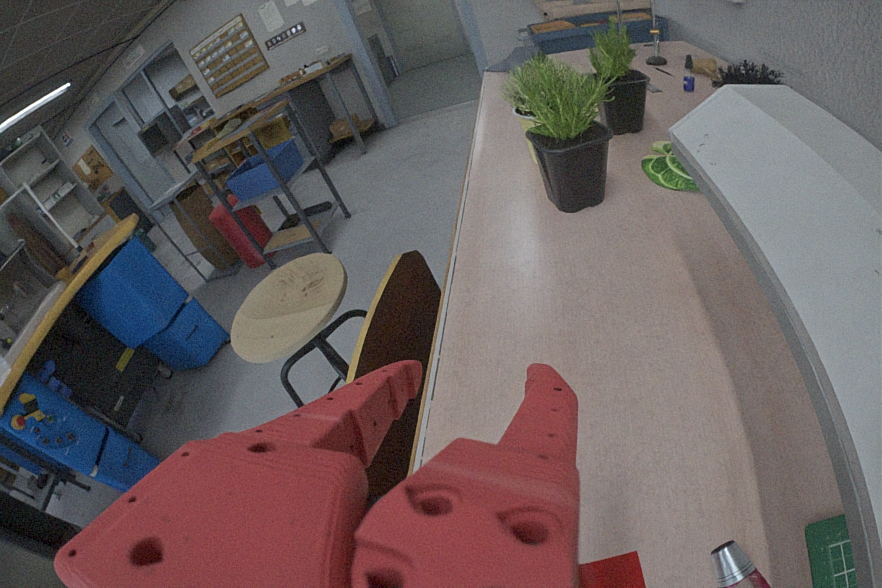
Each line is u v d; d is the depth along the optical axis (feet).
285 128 6.508
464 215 2.007
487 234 1.828
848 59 1.278
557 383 0.283
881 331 0.299
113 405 5.007
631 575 0.736
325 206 7.415
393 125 11.748
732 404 0.917
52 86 7.200
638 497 0.864
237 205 6.537
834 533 0.551
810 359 0.408
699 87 2.410
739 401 0.913
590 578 0.756
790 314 0.464
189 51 9.478
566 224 1.697
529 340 1.334
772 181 0.546
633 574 0.736
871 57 1.066
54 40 4.944
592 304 1.346
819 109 0.556
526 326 1.380
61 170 6.737
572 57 3.814
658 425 0.973
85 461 3.351
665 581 0.694
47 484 4.221
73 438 3.261
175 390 5.980
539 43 4.237
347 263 6.713
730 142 0.675
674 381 1.041
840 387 0.333
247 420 4.898
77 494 4.951
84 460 3.341
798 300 0.438
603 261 1.469
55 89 7.280
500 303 1.497
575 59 3.716
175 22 8.609
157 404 5.899
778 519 0.661
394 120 11.597
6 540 2.350
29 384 2.866
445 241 6.189
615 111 2.008
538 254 1.618
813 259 0.432
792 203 0.494
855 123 1.448
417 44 18.235
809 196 0.464
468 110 10.631
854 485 0.277
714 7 2.732
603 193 1.686
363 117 11.633
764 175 0.567
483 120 2.950
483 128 2.817
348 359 5.076
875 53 1.018
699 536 0.732
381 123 11.764
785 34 1.834
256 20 8.885
